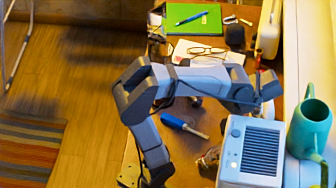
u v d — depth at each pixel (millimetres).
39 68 3129
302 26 1834
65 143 2811
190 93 1352
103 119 2909
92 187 2654
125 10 3231
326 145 1533
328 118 1418
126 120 1322
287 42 1785
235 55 1956
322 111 1491
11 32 3312
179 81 1304
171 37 2027
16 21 3372
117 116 2923
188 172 1671
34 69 3124
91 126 2880
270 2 1956
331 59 1741
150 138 1428
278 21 1885
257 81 1420
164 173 1517
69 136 2839
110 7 3229
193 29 2037
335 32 1707
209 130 1769
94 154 2773
